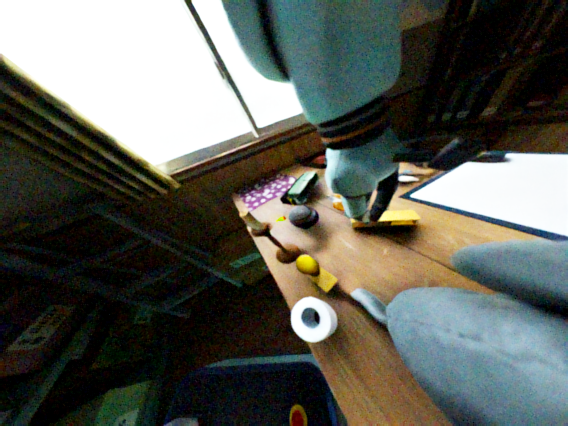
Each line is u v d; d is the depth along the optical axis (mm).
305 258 198
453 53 826
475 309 94
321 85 82
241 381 428
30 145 386
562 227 196
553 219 207
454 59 837
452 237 231
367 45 67
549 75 766
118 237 652
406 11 643
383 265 227
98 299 633
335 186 149
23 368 420
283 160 806
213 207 780
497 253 78
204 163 617
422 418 118
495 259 79
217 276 801
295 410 354
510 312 84
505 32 777
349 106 90
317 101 93
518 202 243
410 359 112
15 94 313
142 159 486
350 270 236
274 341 651
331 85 81
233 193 732
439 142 1121
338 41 66
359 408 130
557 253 64
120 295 616
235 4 64
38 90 322
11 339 435
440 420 115
